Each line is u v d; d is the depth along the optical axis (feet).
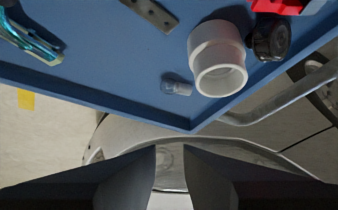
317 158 2.365
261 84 0.916
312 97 3.029
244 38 0.813
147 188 0.341
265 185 0.173
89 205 0.167
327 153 2.442
